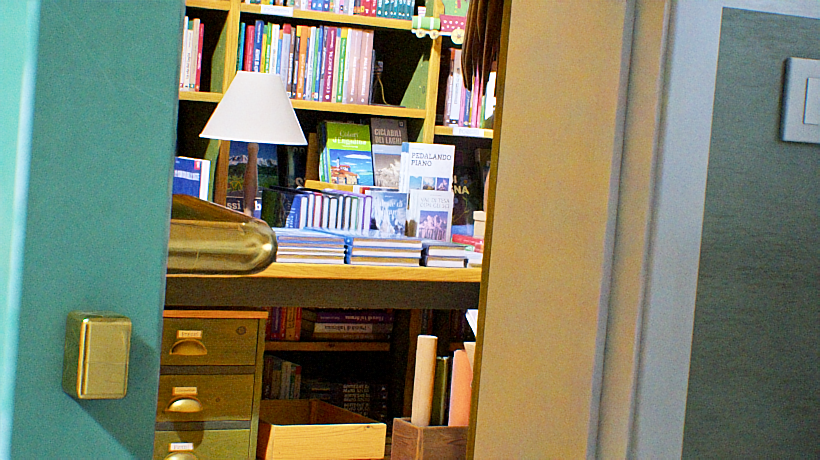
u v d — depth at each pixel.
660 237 1.721
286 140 5.072
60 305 0.443
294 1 5.406
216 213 0.558
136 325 0.454
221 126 5.073
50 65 0.436
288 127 5.096
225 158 5.310
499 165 1.932
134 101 0.448
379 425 5.077
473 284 5.147
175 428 4.775
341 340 5.609
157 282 0.456
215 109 5.337
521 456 1.880
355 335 5.627
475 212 5.737
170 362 4.750
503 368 1.913
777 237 1.809
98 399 0.440
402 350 5.567
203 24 5.260
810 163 1.821
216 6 5.255
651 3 1.728
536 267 1.869
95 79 0.442
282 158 5.700
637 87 1.742
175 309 4.741
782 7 1.784
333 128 5.555
